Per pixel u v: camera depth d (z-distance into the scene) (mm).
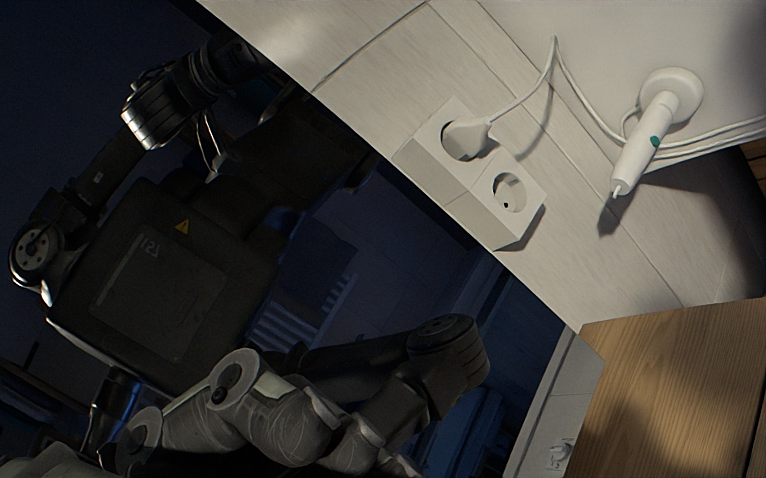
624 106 447
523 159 429
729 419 363
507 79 391
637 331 467
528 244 452
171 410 64
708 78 389
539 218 458
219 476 80
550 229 472
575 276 511
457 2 319
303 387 85
